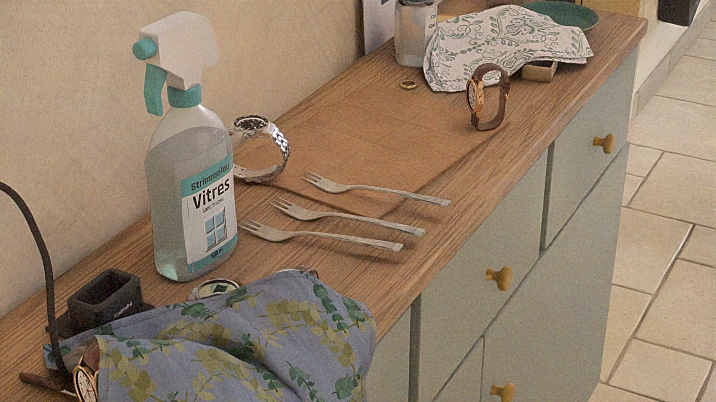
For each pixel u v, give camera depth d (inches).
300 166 53.39
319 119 57.72
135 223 49.27
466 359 54.30
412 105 59.15
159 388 36.69
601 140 65.69
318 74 62.39
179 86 42.55
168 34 40.88
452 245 48.45
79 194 46.71
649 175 119.78
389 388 46.13
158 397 36.60
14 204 43.43
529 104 59.65
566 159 61.63
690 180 118.77
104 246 47.66
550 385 70.19
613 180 72.39
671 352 93.65
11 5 40.89
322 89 61.27
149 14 48.04
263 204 50.67
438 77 61.72
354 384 41.65
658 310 98.75
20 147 43.00
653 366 92.07
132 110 48.53
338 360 40.93
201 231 44.70
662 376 90.97
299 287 41.44
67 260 47.01
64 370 39.04
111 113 47.33
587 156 65.43
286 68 59.18
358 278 45.60
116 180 48.68
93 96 46.06
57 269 46.58
